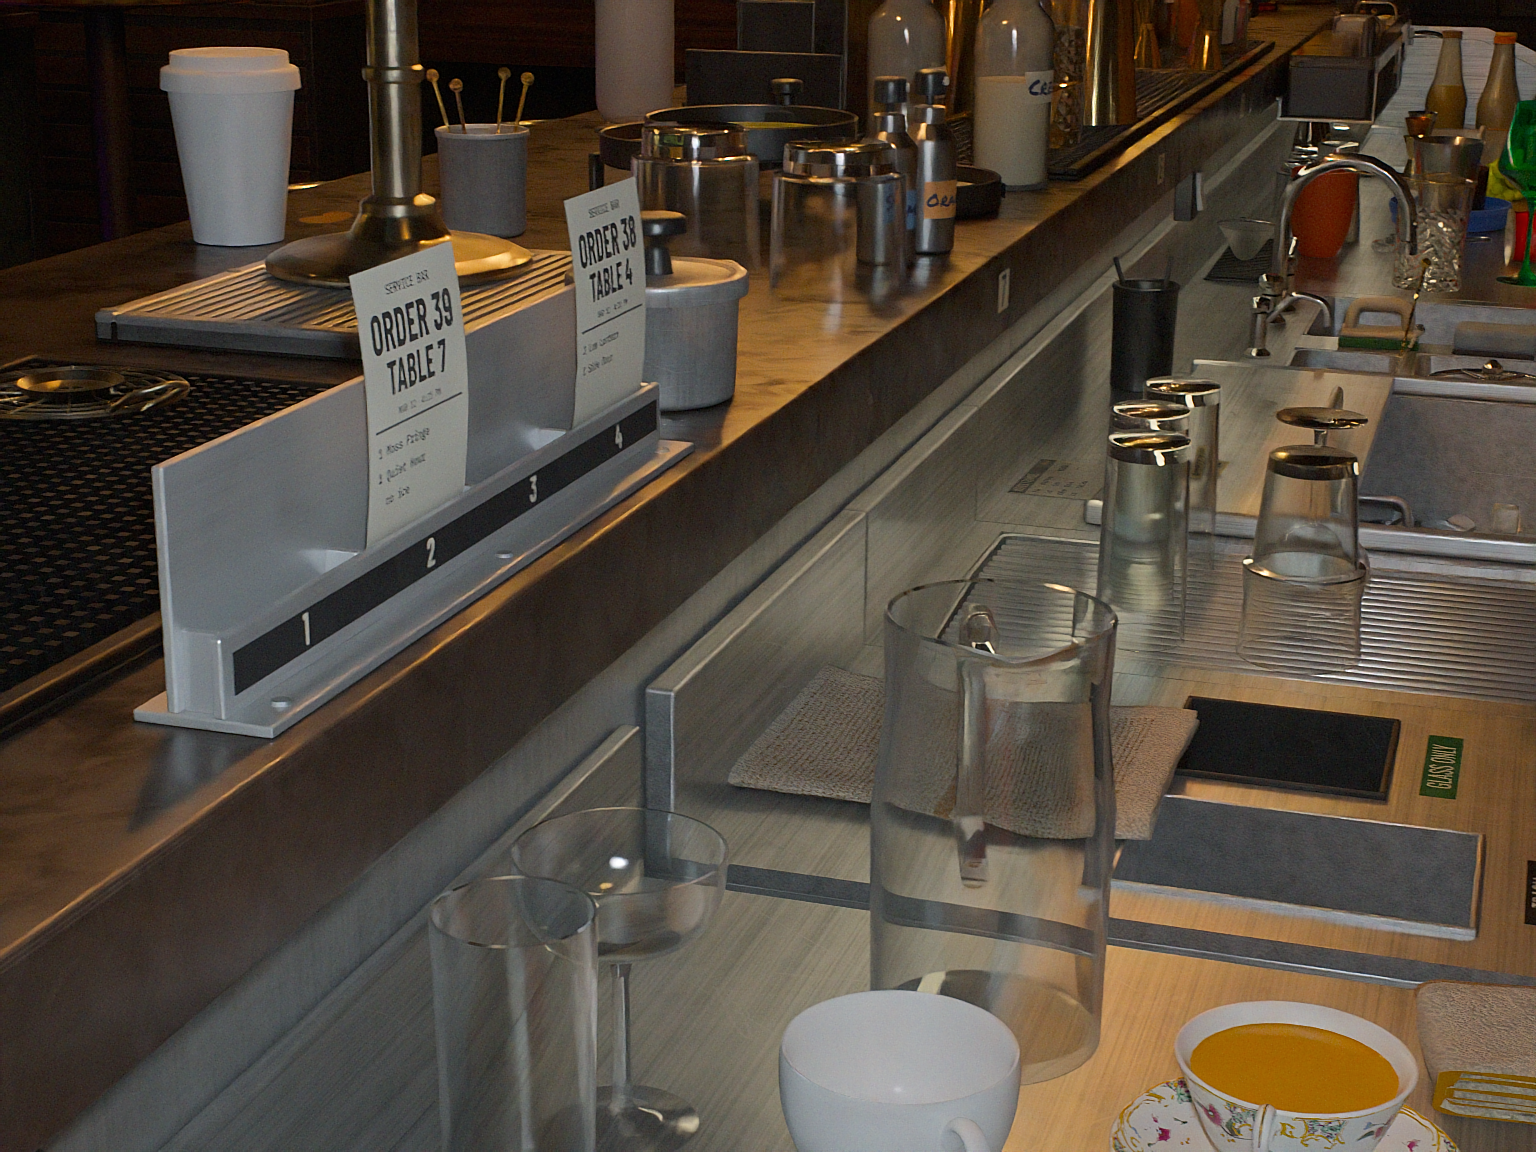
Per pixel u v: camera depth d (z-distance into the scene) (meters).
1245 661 1.721
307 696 0.754
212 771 0.704
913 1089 1.077
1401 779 1.502
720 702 1.430
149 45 6.453
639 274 1.038
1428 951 1.270
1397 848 1.428
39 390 1.118
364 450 0.838
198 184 1.575
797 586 1.561
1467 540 1.957
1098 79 2.213
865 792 1.443
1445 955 1.266
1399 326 2.804
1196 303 3.035
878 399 1.325
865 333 1.333
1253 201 3.795
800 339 1.315
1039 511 2.091
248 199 1.577
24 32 5.133
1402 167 4.178
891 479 1.797
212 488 0.743
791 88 1.737
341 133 6.508
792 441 1.176
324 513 0.814
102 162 4.814
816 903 1.319
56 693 0.748
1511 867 1.375
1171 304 2.517
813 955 1.258
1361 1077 1.015
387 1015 1.048
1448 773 1.511
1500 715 1.616
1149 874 1.481
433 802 0.815
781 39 2.201
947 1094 1.071
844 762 1.495
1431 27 5.287
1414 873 1.429
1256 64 2.948
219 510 0.748
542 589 0.889
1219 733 1.632
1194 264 3.216
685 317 1.131
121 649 0.781
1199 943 1.294
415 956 1.070
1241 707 1.622
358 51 6.555
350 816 0.757
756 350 1.286
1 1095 0.590
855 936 1.280
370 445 0.811
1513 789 1.488
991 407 2.077
